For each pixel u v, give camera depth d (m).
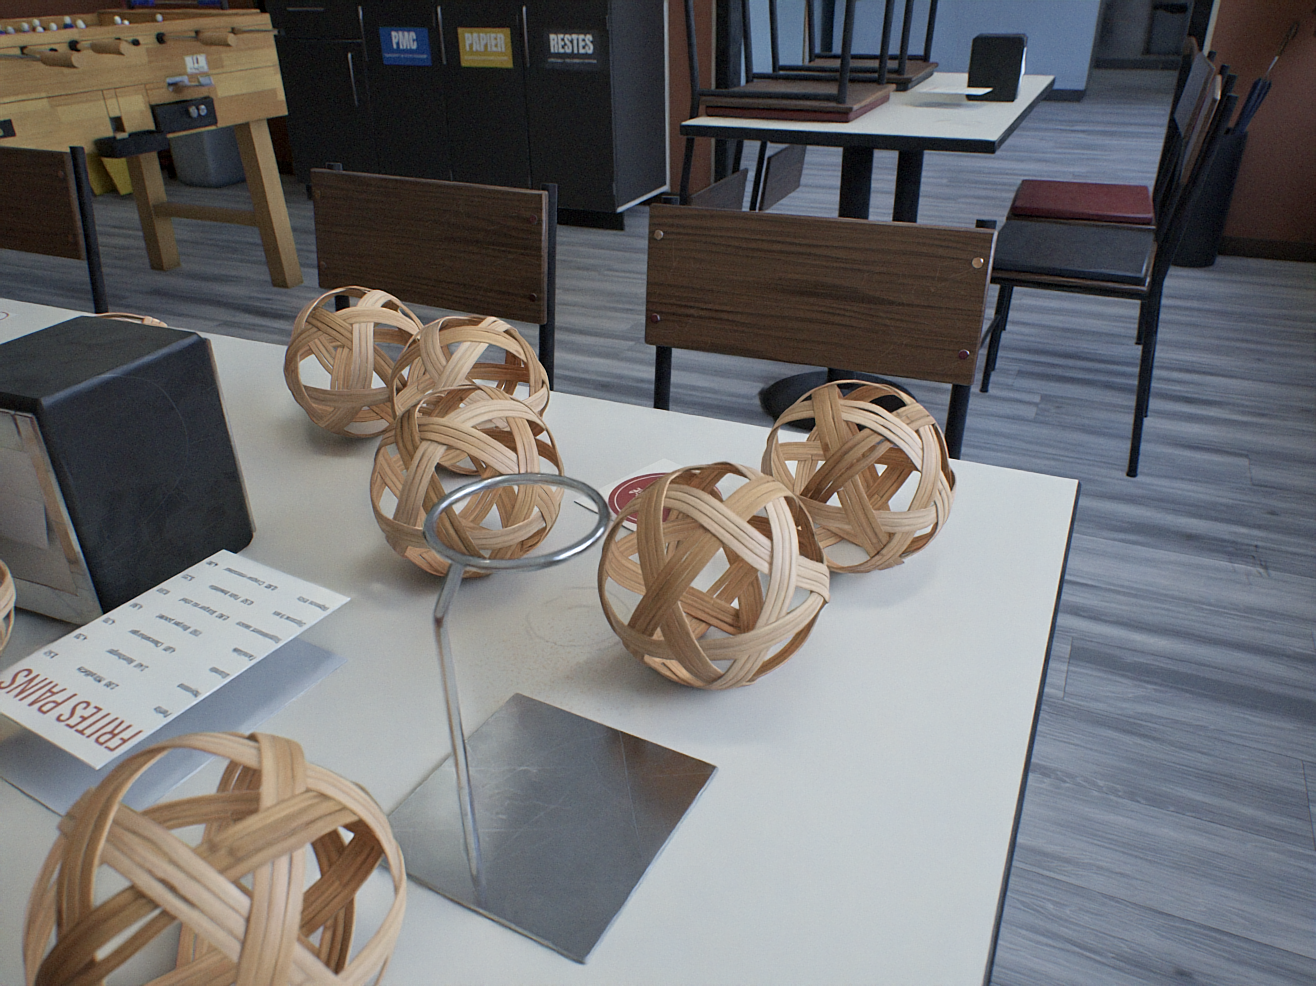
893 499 0.715
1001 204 4.768
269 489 0.745
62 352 0.576
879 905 0.413
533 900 0.414
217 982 0.383
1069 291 2.205
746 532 0.472
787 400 2.681
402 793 0.472
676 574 0.470
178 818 0.392
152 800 0.469
